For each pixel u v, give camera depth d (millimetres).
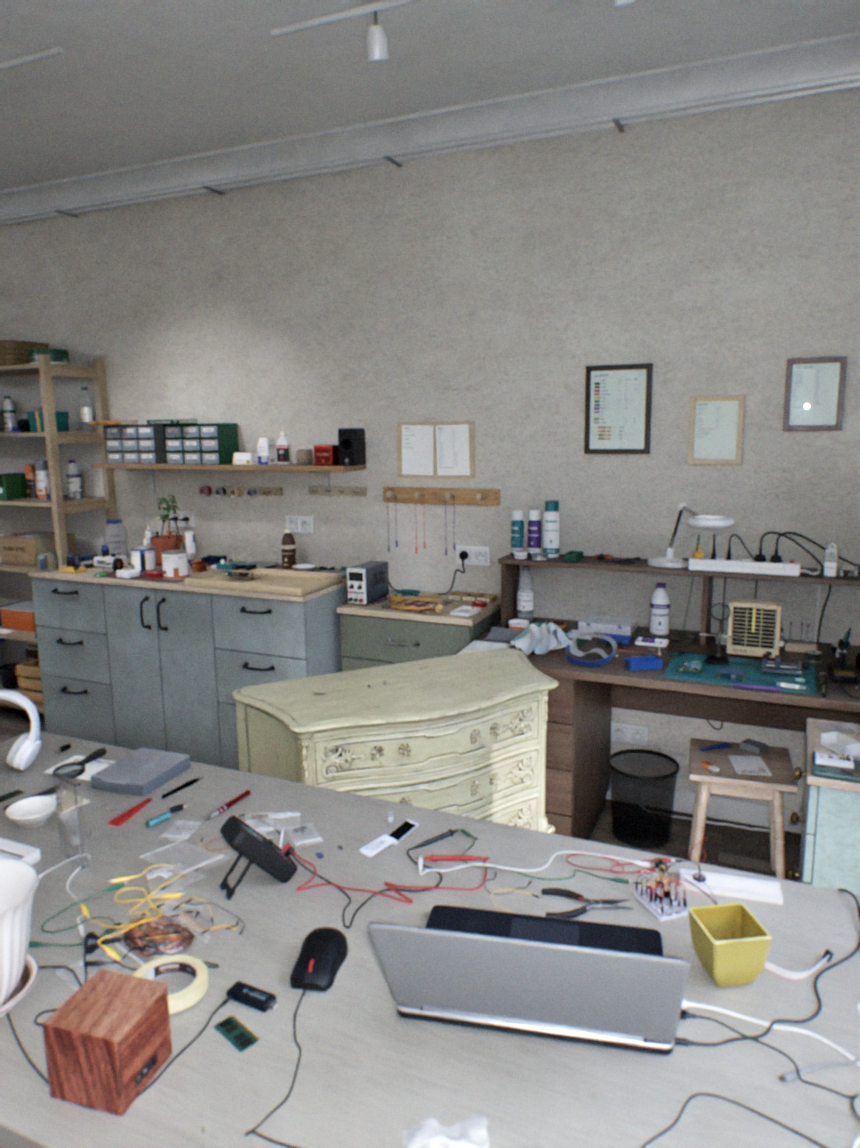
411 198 3338
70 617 3724
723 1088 1004
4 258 4323
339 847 1582
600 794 3186
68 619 3731
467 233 3266
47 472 4171
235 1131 953
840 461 2850
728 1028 1103
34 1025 1126
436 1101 991
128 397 4130
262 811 1739
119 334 4086
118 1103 973
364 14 2320
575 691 2705
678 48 2652
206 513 4046
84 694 3769
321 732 2004
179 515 4102
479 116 3118
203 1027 1118
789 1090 1000
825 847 1952
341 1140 939
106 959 1264
